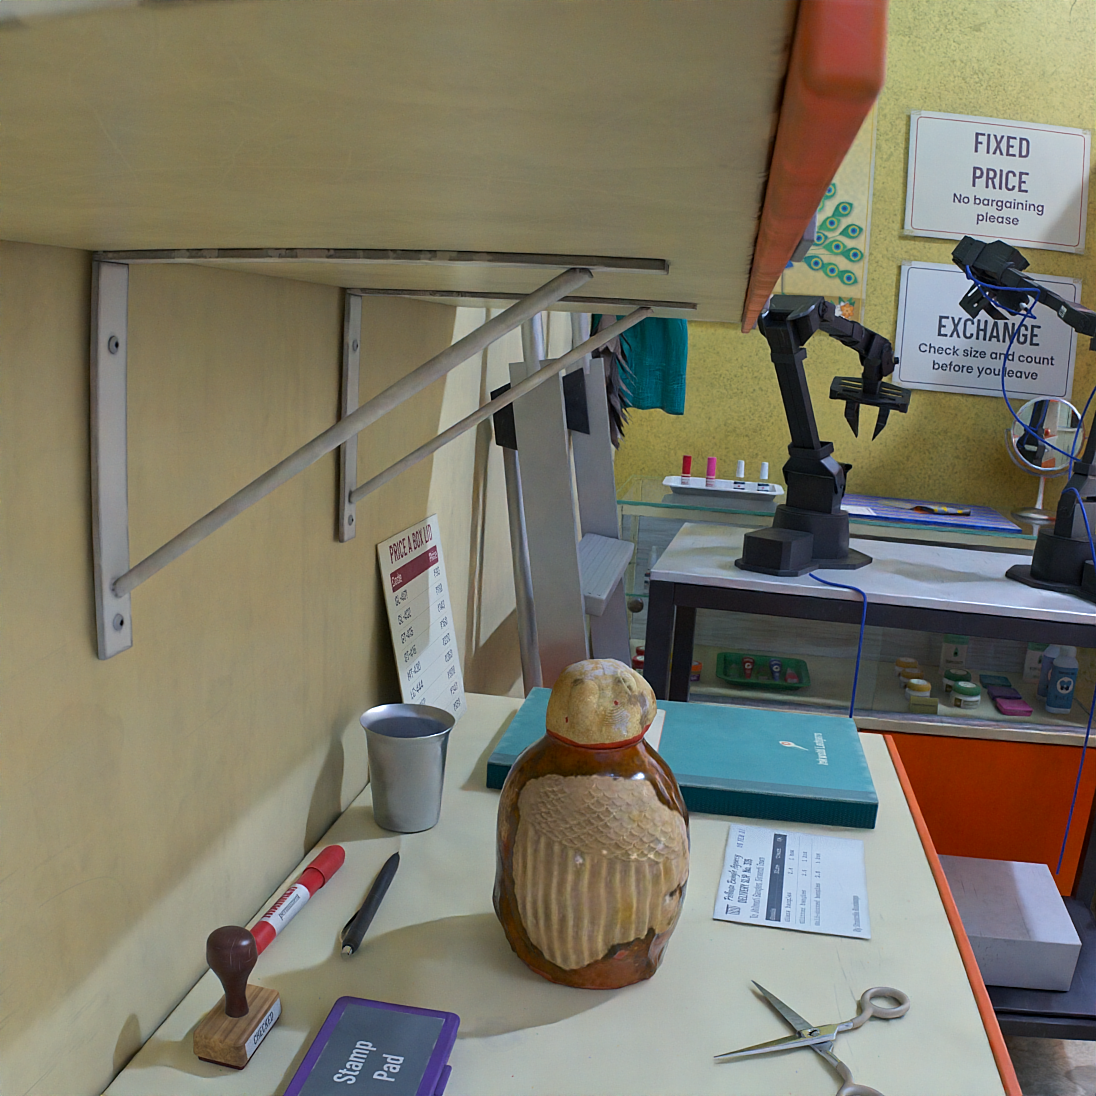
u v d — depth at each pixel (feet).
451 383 3.285
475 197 0.774
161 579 1.631
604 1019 1.791
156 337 1.540
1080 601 4.962
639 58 0.370
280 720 2.164
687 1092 1.598
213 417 1.758
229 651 1.901
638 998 1.861
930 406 7.763
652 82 0.405
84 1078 1.427
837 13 0.277
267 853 2.133
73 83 0.408
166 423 1.601
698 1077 1.637
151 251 1.305
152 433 1.562
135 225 1.005
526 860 1.832
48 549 1.318
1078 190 7.233
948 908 2.218
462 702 3.309
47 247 1.237
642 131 0.503
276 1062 1.595
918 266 7.554
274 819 2.162
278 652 2.129
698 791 2.675
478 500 3.799
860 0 0.275
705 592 5.093
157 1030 1.634
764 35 0.329
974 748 6.740
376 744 2.423
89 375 1.373
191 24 0.333
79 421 1.362
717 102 0.431
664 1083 1.619
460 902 2.171
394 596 2.786
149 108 0.467
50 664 1.340
